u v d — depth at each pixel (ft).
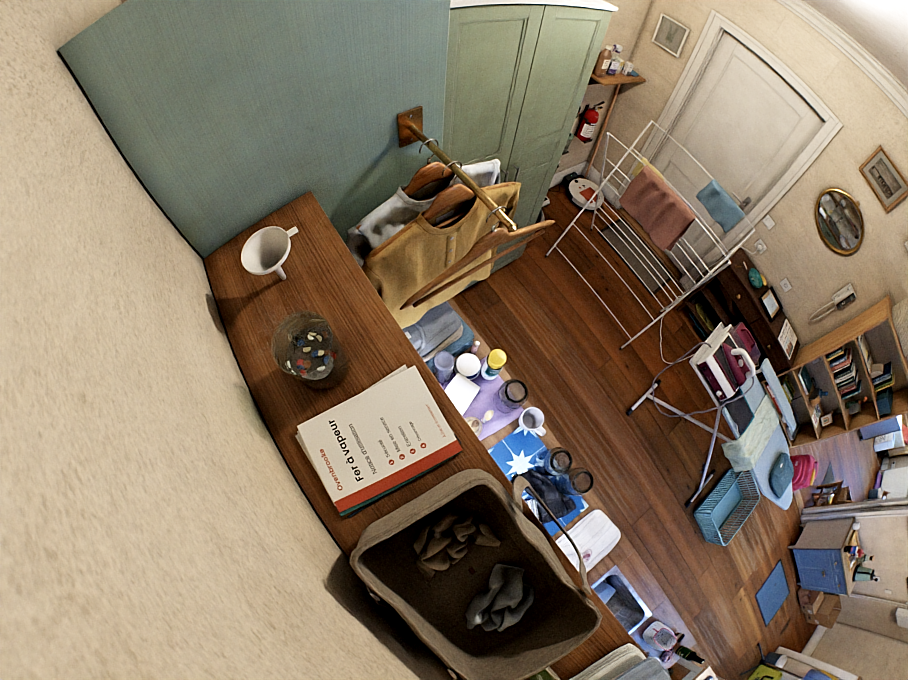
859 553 3.106
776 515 6.607
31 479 0.196
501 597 1.385
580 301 8.450
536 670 0.979
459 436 1.796
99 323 0.641
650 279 8.806
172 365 1.053
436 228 2.621
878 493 5.608
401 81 1.886
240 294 1.984
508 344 7.987
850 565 3.177
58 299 0.443
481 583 1.531
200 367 1.311
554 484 4.247
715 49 3.769
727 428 7.546
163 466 0.696
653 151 7.197
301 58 1.338
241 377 1.798
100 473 0.418
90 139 0.650
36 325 0.332
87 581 0.205
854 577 2.965
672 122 6.189
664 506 6.872
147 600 0.321
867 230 2.627
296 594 0.897
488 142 4.167
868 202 2.341
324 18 1.173
